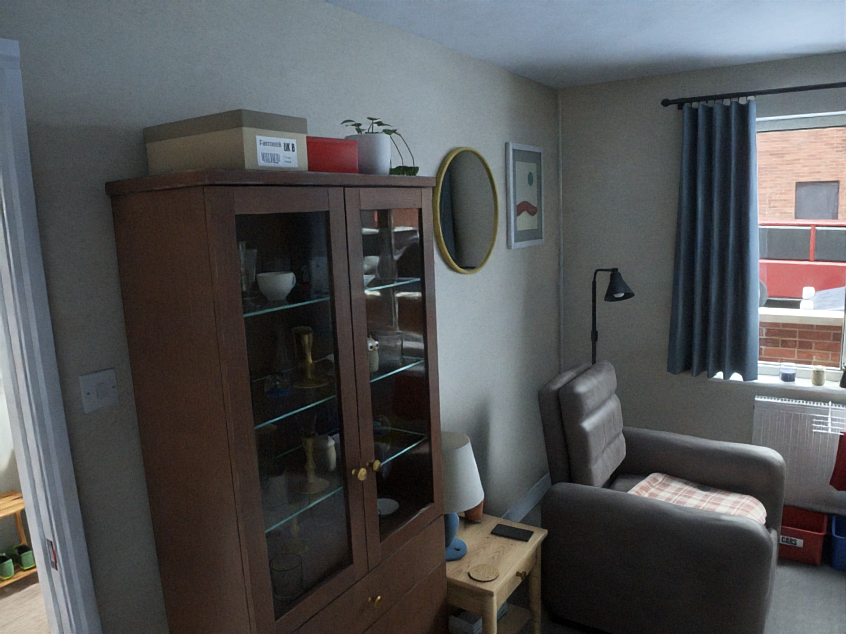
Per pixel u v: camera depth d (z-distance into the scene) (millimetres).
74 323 1308
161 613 1523
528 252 3277
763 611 2013
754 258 2940
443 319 2591
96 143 1323
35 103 1208
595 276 3264
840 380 2925
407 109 2288
